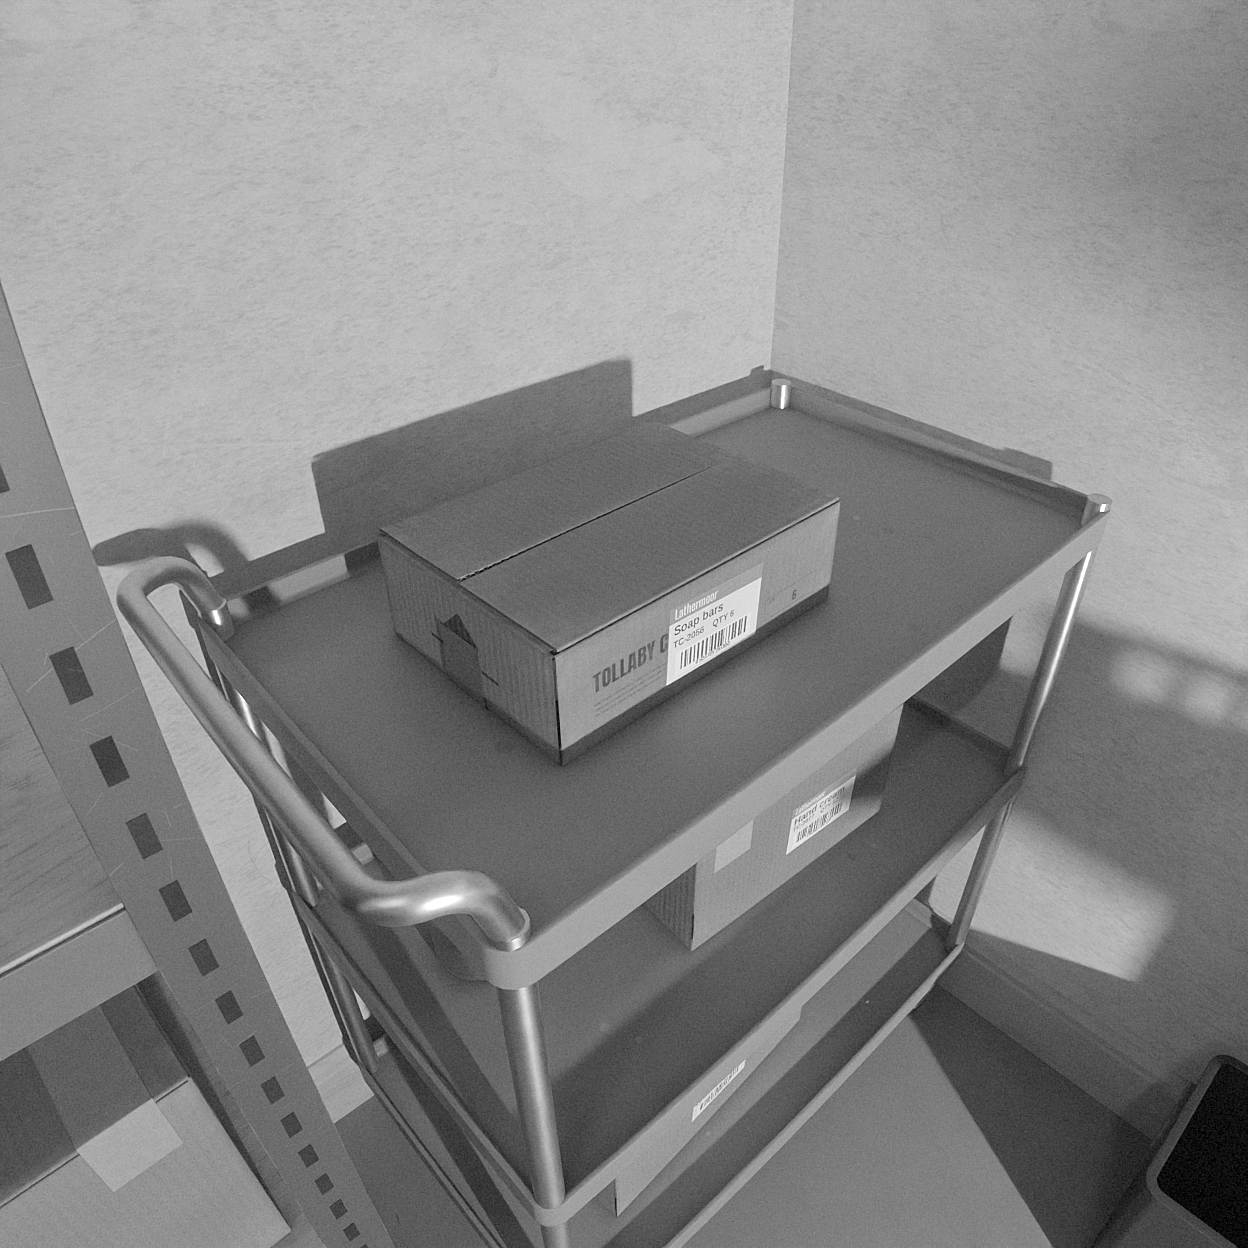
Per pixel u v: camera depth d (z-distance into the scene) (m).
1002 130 0.852
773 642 0.742
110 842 0.319
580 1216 1.008
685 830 0.550
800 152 1.035
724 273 1.072
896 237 0.991
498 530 0.692
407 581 0.691
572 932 0.510
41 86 0.548
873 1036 1.169
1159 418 0.854
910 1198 1.150
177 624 0.790
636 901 0.545
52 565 0.265
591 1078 0.798
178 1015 0.784
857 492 0.956
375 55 0.691
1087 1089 1.255
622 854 0.564
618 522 0.701
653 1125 0.741
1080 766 1.082
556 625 0.591
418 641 0.722
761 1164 1.059
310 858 0.453
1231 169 0.716
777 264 1.129
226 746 0.519
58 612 0.273
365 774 0.621
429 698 0.687
